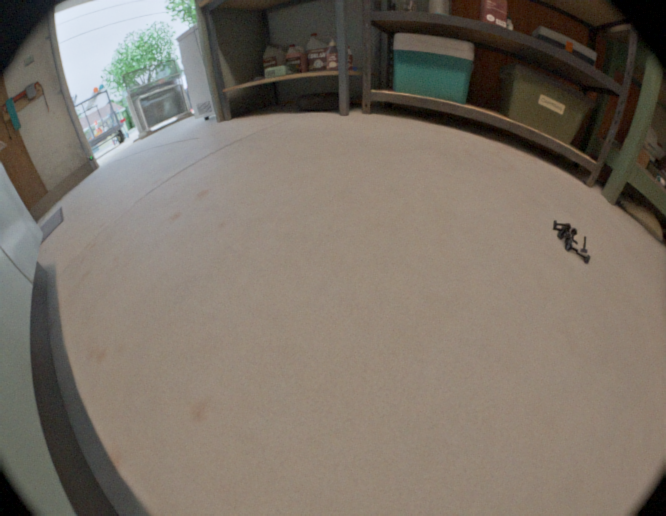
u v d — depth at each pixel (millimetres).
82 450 88
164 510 80
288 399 162
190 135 1014
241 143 656
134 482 89
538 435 111
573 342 161
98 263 289
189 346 191
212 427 141
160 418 139
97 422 117
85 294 237
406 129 698
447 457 121
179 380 167
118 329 199
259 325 208
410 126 740
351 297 227
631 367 107
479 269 244
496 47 577
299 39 988
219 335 201
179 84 1897
